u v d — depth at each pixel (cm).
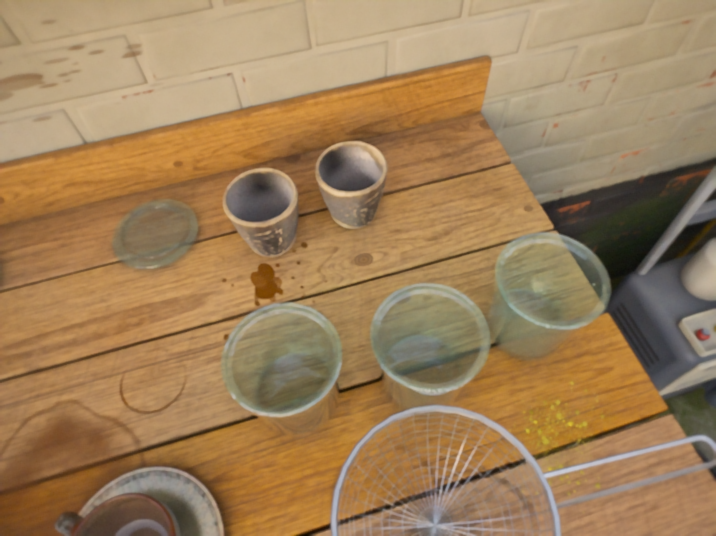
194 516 47.2
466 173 70.3
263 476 49.5
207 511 47.3
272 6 55.7
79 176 64.3
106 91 58.3
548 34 70.2
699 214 95.1
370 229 65.1
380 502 48.0
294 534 46.9
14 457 51.1
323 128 69.8
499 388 53.6
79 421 52.9
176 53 56.8
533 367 54.7
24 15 49.1
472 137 73.5
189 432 52.1
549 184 102.6
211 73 60.4
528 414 52.0
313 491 48.7
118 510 45.4
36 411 53.6
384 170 58.5
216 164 69.5
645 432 50.7
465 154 71.7
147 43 54.9
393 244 63.8
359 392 53.8
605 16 70.5
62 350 57.3
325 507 47.9
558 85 79.6
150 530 46.2
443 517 47.2
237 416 52.8
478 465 49.5
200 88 61.3
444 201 67.3
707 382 127.0
